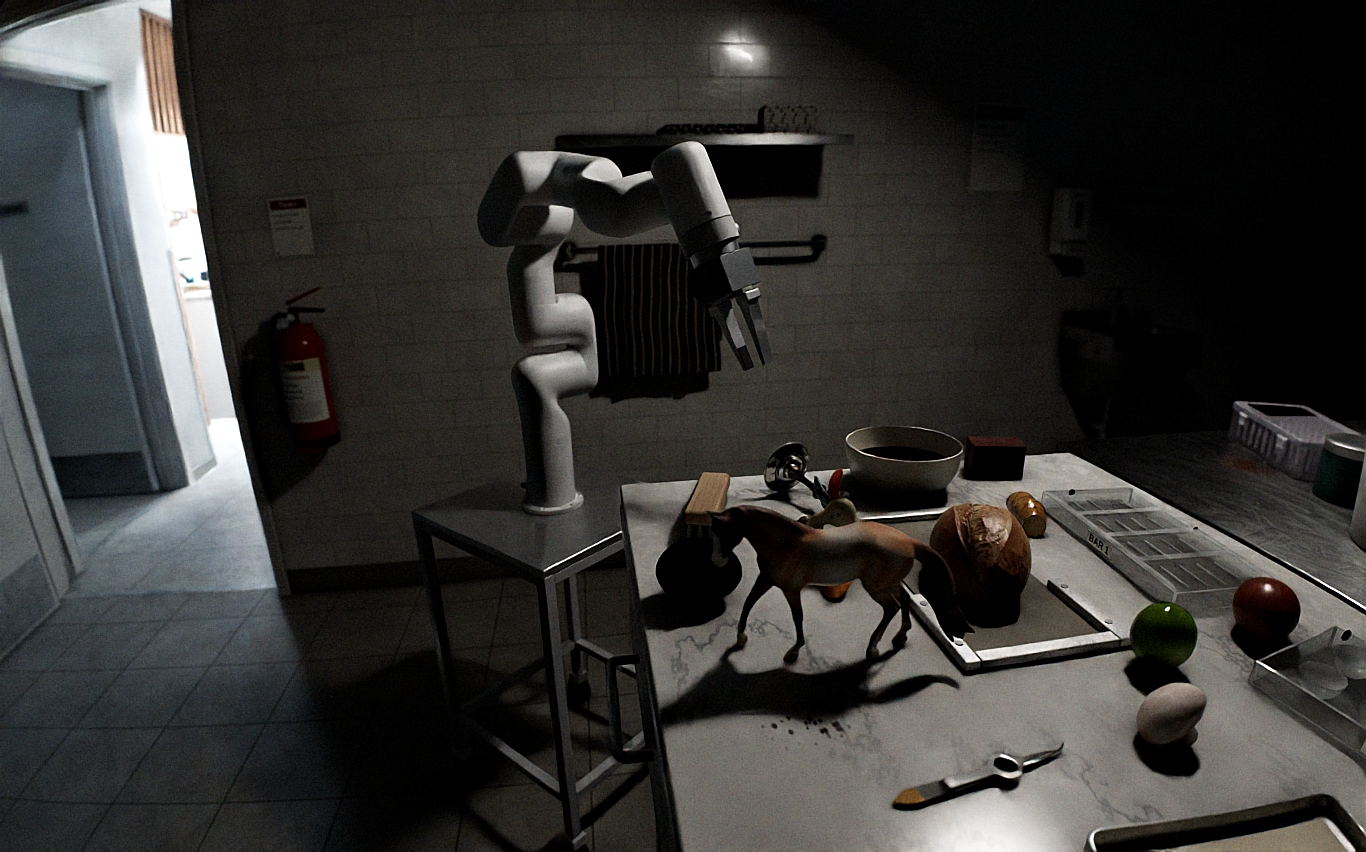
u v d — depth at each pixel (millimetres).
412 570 2541
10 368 2316
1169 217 2473
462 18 1971
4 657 2058
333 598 2473
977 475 1021
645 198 893
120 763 1649
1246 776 451
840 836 438
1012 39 2190
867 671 601
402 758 1716
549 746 1757
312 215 2097
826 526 880
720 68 2116
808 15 2093
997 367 2584
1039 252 2454
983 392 2610
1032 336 2561
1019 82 2241
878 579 578
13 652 2090
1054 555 788
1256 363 2658
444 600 2451
